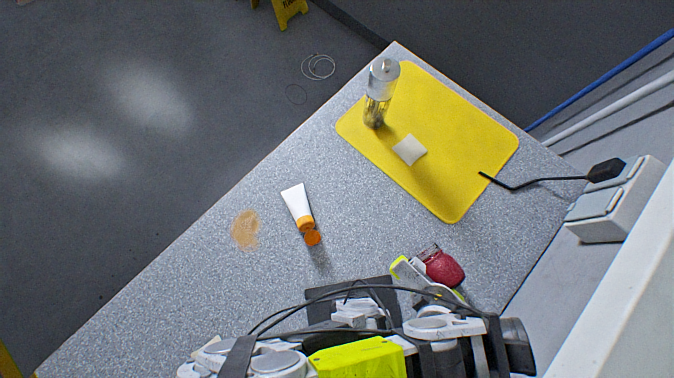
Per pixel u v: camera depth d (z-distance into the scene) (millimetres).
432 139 568
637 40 852
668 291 109
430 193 532
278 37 1803
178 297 480
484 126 576
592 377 101
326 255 500
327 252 502
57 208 1458
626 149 526
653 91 501
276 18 1854
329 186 540
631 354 102
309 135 575
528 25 1046
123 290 484
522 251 499
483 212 522
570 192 533
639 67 769
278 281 487
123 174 1515
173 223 1428
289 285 485
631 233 134
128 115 1631
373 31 1684
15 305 1310
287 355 184
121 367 447
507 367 220
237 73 1717
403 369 195
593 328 114
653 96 587
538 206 525
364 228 514
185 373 195
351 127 578
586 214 392
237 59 1751
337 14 1806
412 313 469
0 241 1406
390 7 1457
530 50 1109
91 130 1602
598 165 428
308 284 485
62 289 1332
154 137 1584
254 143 1566
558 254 464
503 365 218
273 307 474
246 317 469
